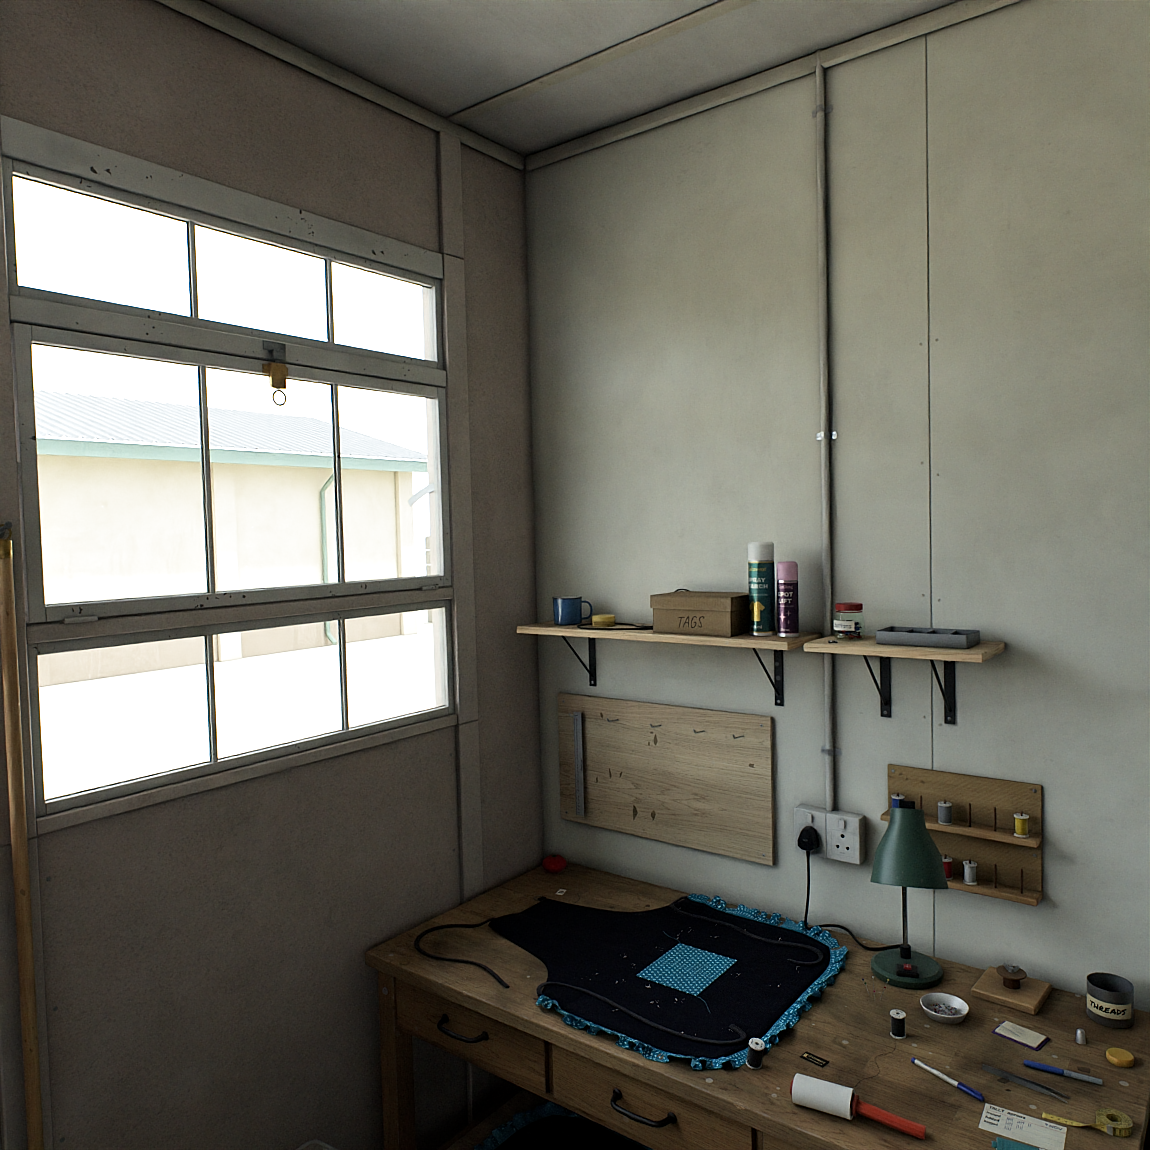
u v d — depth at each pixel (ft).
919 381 6.911
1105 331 6.148
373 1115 7.663
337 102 7.310
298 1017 7.057
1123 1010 5.932
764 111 7.569
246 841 6.686
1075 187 6.214
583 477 8.914
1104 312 6.146
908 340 6.946
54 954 5.621
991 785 6.711
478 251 8.638
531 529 9.289
